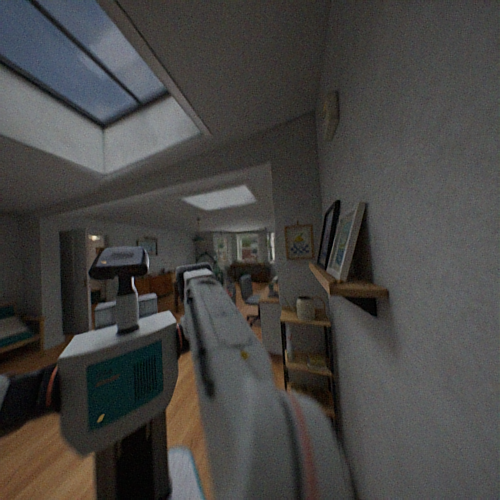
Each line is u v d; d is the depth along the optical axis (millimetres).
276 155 1166
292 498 76
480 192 166
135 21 588
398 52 269
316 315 998
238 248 7294
